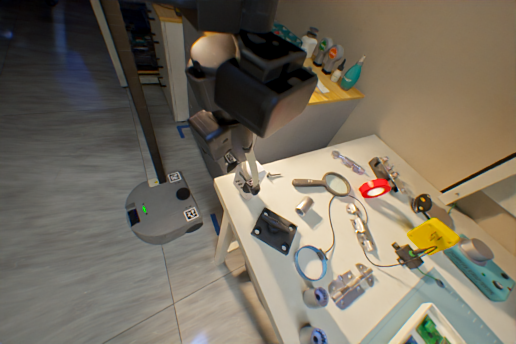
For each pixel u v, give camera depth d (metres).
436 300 0.430
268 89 0.126
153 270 0.966
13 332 0.759
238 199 0.467
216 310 0.928
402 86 0.693
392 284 0.430
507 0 0.482
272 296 0.360
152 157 0.910
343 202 0.539
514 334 0.429
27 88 1.484
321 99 0.675
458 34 0.558
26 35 1.865
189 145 1.510
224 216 0.616
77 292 0.860
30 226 0.967
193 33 0.928
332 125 0.855
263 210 0.451
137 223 0.932
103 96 1.617
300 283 0.385
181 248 1.052
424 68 0.633
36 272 0.872
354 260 0.442
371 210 0.545
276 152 0.805
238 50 0.134
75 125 1.380
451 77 0.587
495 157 0.553
